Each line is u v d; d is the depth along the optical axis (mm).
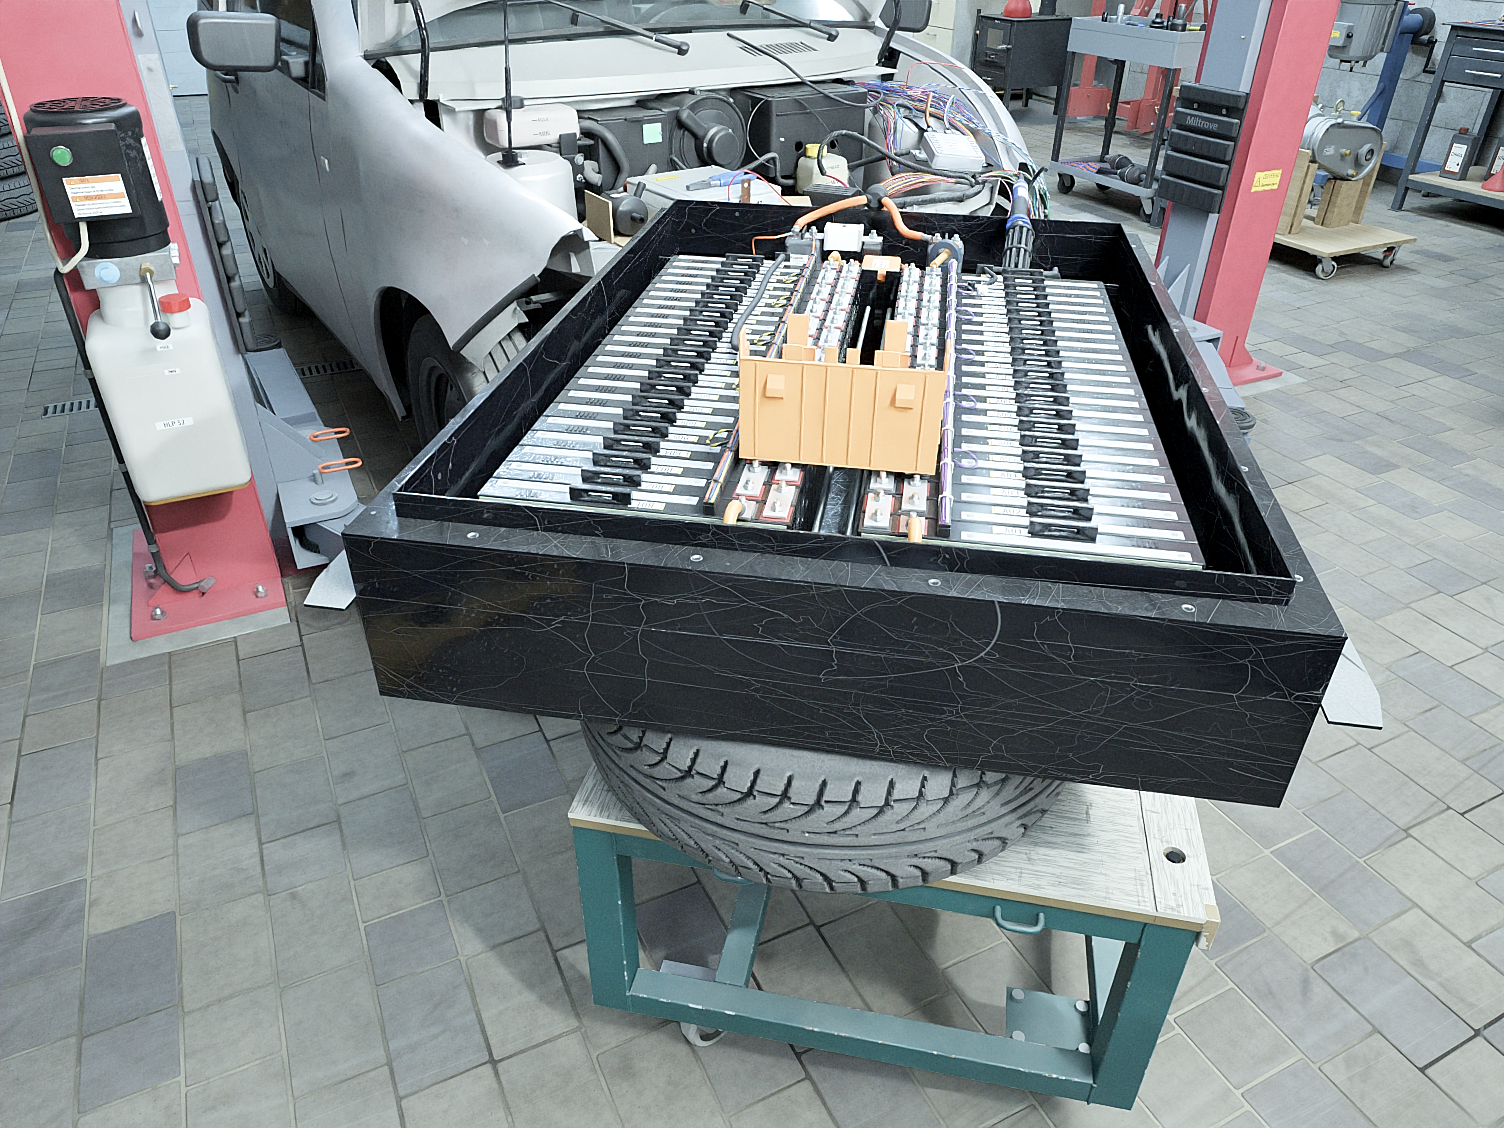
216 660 2103
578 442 1069
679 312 1405
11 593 2293
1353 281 4321
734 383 1185
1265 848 1715
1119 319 1823
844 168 2526
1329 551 2505
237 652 2128
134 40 1796
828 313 1410
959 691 883
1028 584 849
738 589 865
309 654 2121
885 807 954
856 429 975
